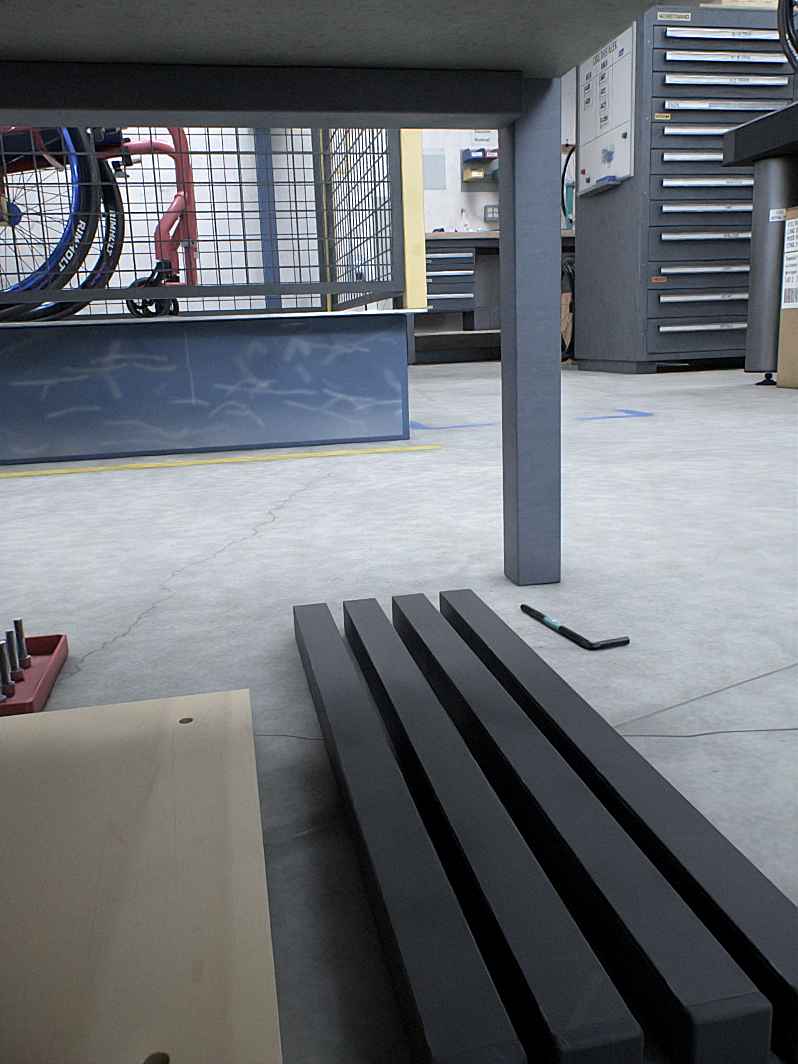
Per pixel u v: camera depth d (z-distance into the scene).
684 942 0.272
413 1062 0.262
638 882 0.302
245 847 0.345
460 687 0.475
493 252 6.711
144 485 1.364
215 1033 0.253
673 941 0.272
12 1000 0.269
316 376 1.759
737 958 0.279
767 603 0.674
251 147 2.997
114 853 0.345
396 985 0.284
